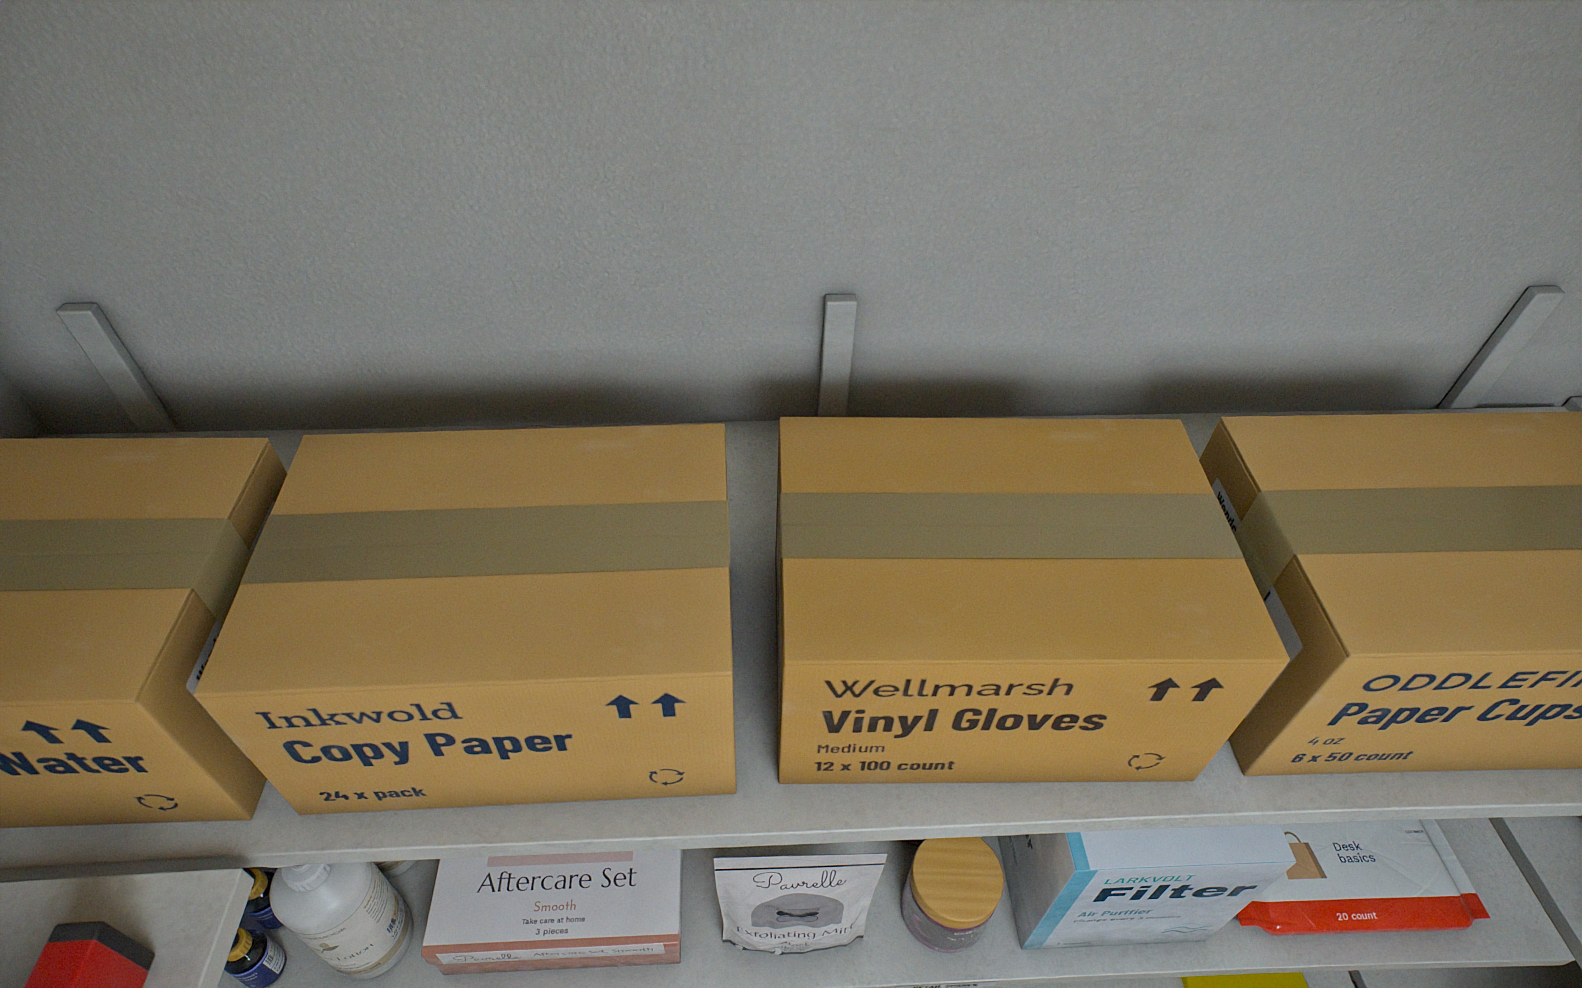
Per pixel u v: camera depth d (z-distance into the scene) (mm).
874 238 672
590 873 789
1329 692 494
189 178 613
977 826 546
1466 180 661
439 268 673
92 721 449
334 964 752
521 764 511
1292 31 577
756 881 704
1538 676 491
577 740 495
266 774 500
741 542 689
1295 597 512
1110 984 1107
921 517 524
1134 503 535
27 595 476
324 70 565
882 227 666
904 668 463
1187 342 759
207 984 468
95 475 534
